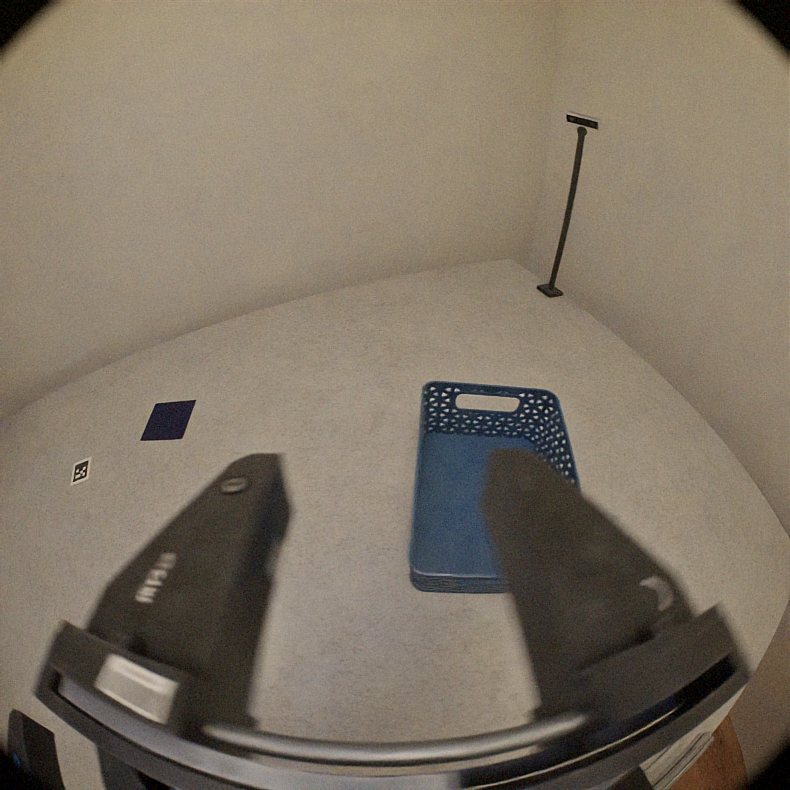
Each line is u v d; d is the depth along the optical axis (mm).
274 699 278
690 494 445
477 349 715
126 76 308
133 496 459
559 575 59
